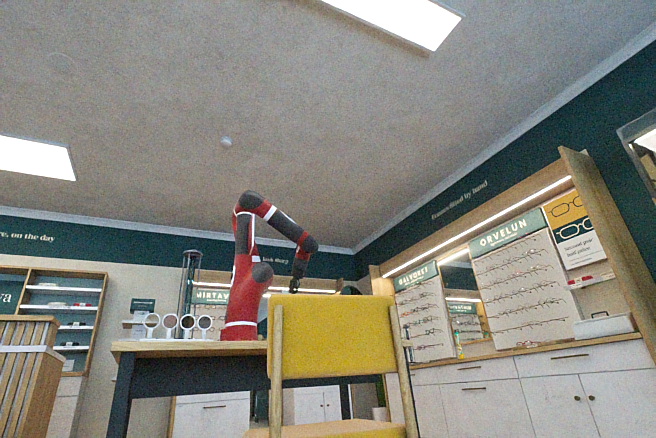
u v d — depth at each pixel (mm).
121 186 3733
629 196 2453
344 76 2628
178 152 3292
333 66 2541
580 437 2193
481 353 3361
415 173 3899
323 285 5091
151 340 1216
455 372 3147
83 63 2379
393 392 3892
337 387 4401
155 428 3737
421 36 2336
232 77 2567
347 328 971
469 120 3168
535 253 2954
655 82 2404
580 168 2504
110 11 2080
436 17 2222
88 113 2783
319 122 3057
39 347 1993
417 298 4219
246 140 3205
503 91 2877
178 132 3049
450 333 3707
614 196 2536
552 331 2744
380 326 1004
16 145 3010
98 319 3777
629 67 2558
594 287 2564
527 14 2280
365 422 1097
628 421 1988
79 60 2357
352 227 5078
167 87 2608
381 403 4197
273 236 5172
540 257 2910
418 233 4457
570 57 2614
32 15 2070
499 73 2704
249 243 1524
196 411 3631
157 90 2626
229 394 3833
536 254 2944
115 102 2702
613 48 2567
